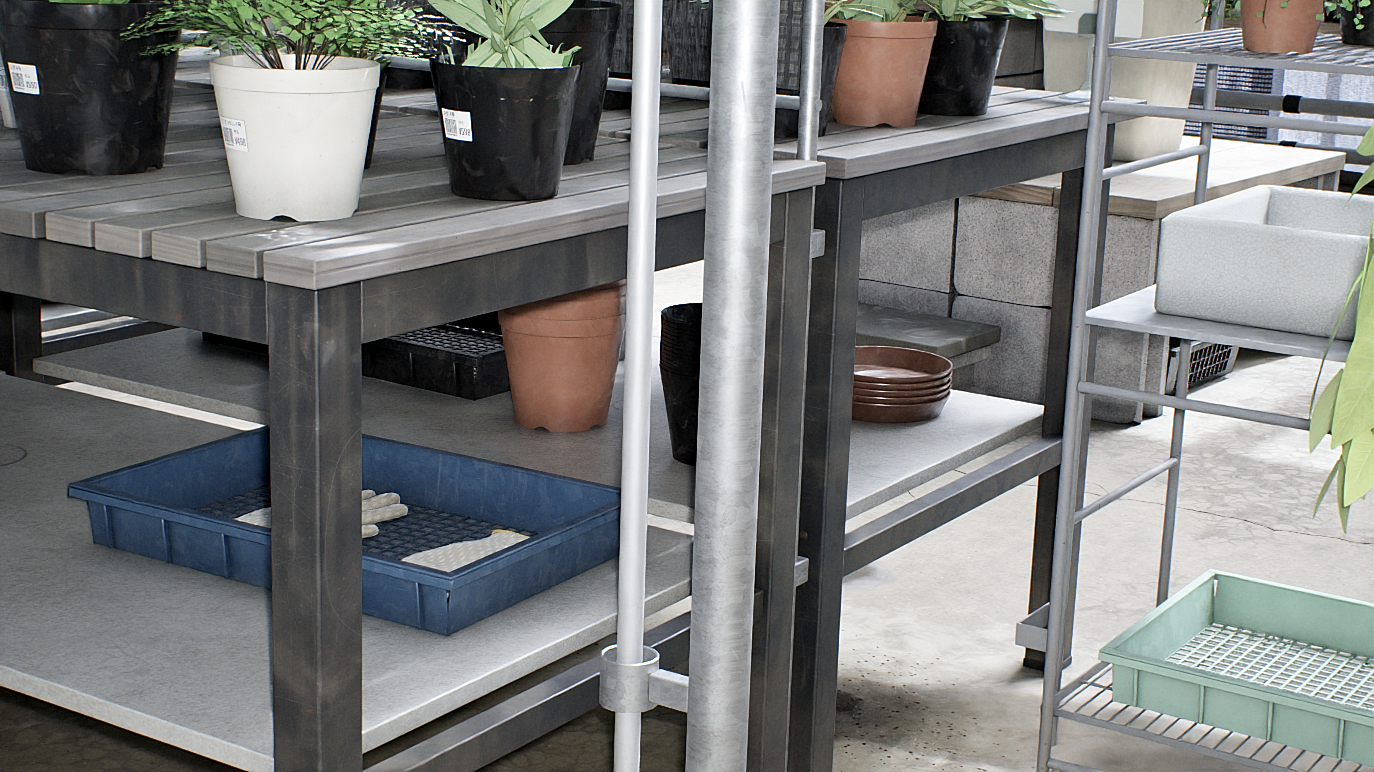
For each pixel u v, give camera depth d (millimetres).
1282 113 6678
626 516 1646
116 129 1659
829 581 2046
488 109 1585
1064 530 2108
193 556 1887
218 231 1441
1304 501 3376
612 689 1669
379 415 2440
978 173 2185
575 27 1768
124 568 1893
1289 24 1986
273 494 1423
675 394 2260
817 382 1993
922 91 2297
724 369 1554
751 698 1984
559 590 1874
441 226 1493
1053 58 4209
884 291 4056
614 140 1992
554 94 1596
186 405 2513
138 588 1843
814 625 2046
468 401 2517
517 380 2395
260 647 1716
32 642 1711
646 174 1580
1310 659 2322
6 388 2503
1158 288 2102
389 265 1413
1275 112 6690
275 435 1412
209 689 1627
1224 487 3438
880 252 4047
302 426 1397
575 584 1891
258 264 1385
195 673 1657
